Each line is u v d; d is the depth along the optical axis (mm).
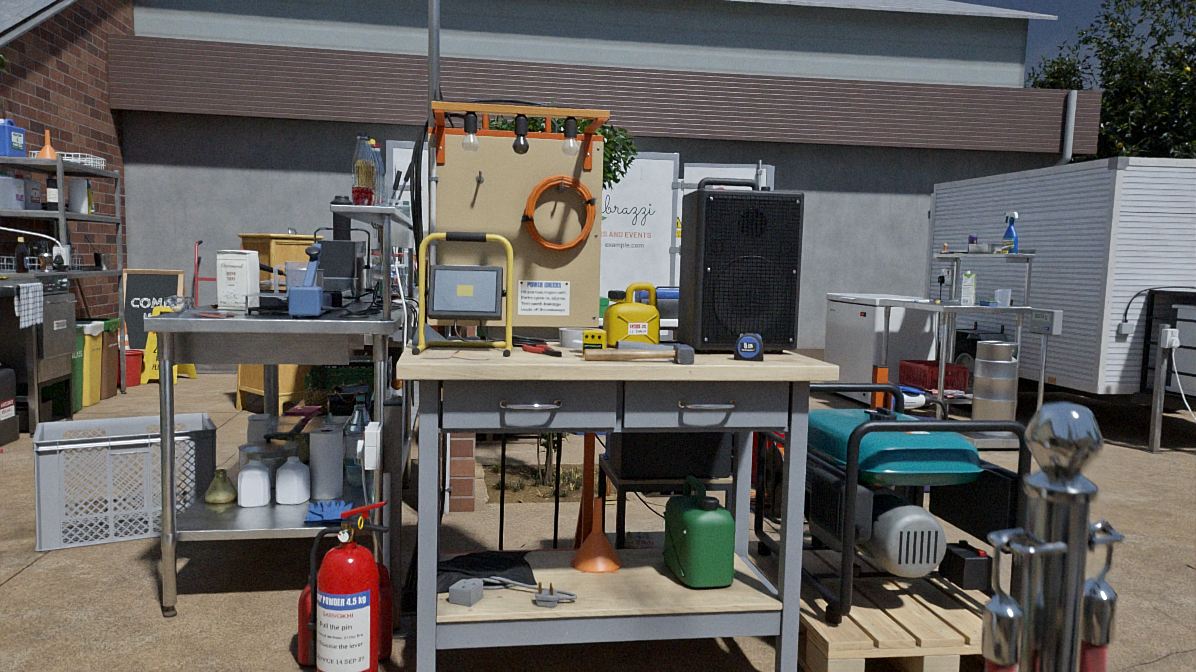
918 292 9269
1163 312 5693
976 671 2452
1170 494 4455
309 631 2352
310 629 2351
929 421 2306
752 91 8503
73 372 5813
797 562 2237
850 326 7068
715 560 2310
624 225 7118
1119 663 2538
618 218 7105
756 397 2174
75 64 7012
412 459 4728
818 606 2497
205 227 8153
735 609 2227
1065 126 8987
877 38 9335
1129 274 5633
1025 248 6398
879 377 3156
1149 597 3053
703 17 9039
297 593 2873
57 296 5300
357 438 3198
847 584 2310
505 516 3758
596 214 2579
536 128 4035
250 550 3272
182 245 8140
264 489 2957
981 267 6918
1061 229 6032
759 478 2960
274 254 5689
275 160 8184
